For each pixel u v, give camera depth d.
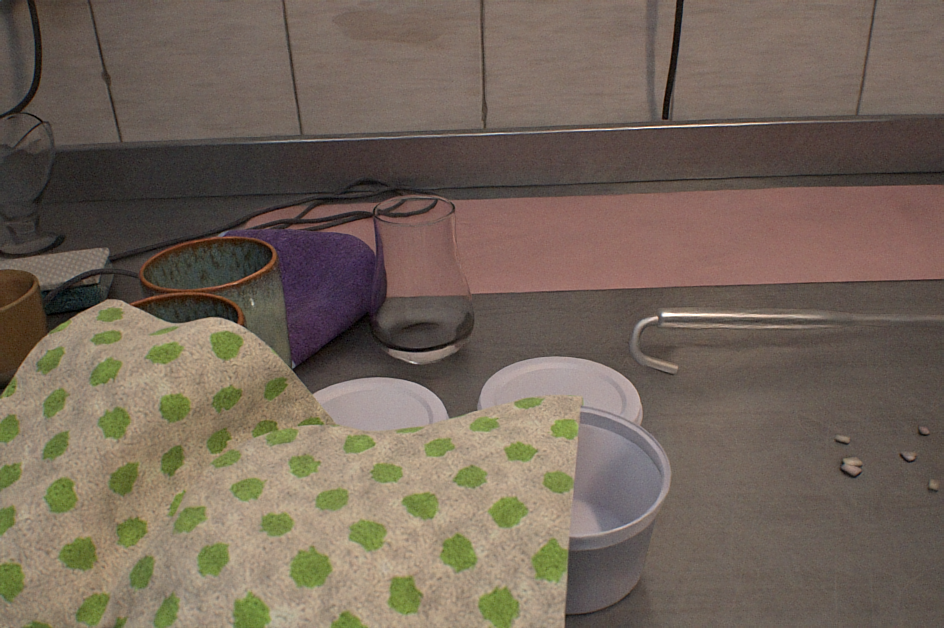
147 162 0.862
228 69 0.841
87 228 0.814
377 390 0.522
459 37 0.824
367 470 0.363
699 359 0.548
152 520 0.374
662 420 0.489
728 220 0.761
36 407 0.379
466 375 0.542
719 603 0.365
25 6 0.810
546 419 0.387
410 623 0.314
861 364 0.535
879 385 0.512
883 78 0.838
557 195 0.843
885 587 0.368
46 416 0.374
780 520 0.410
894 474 0.437
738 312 0.532
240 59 0.836
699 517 0.415
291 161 0.860
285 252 0.624
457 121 0.865
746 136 0.843
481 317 0.614
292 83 0.847
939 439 0.461
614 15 0.812
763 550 0.393
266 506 0.343
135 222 0.822
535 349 0.568
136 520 0.369
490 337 0.586
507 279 0.669
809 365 0.536
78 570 0.339
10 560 0.330
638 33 0.820
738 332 0.578
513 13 0.812
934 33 0.814
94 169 0.867
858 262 0.668
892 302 0.608
